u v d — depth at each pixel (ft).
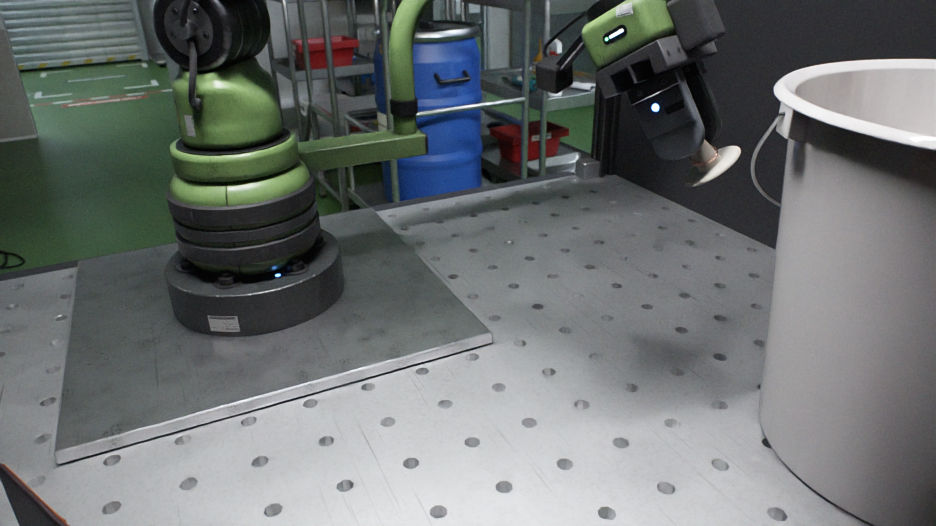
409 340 2.049
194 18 1.820
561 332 2.193
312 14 15.196
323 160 2.289
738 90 2.687
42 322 2.268
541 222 2.982
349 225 2.879
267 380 1.875
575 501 1.511
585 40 1.543
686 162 3.043
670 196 3.189
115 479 1.596
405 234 2.888
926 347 1.198
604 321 2.211
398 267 2.504
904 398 1.264
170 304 2.278
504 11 17.458
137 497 1.543
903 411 1.276
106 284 2.420
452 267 2.592
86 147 12.876
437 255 2.692
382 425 1.789
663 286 2.423
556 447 1.672
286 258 2.118
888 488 1.364
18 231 9.141
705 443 1.674
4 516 1.496
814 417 1.456
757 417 1.760
